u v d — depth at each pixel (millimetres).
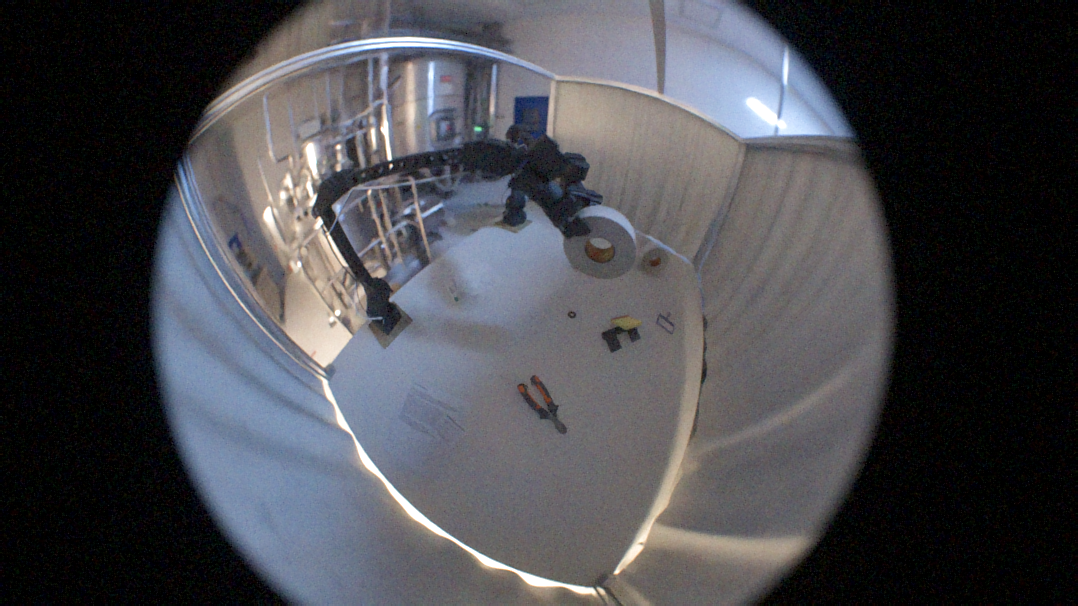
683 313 766
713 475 202
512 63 398
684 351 641
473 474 401
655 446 430
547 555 222
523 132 616
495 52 287
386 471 350
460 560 162
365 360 574
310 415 250
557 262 917
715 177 565
